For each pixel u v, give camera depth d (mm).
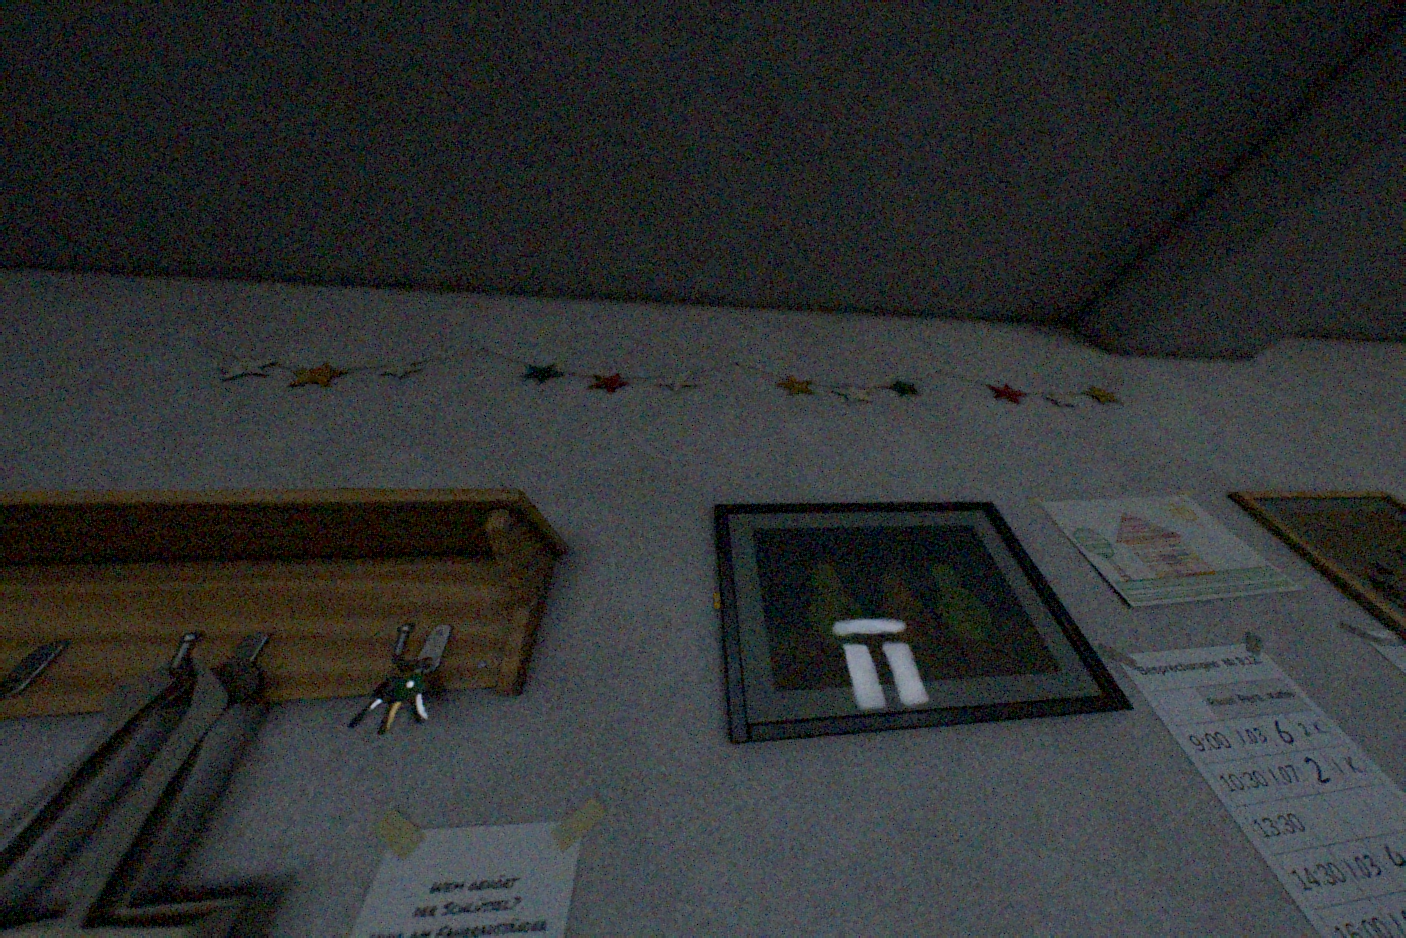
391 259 871
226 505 321
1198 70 667
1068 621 478
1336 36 639
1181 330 979
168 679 324
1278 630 512
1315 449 817
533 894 296
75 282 823
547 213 806
